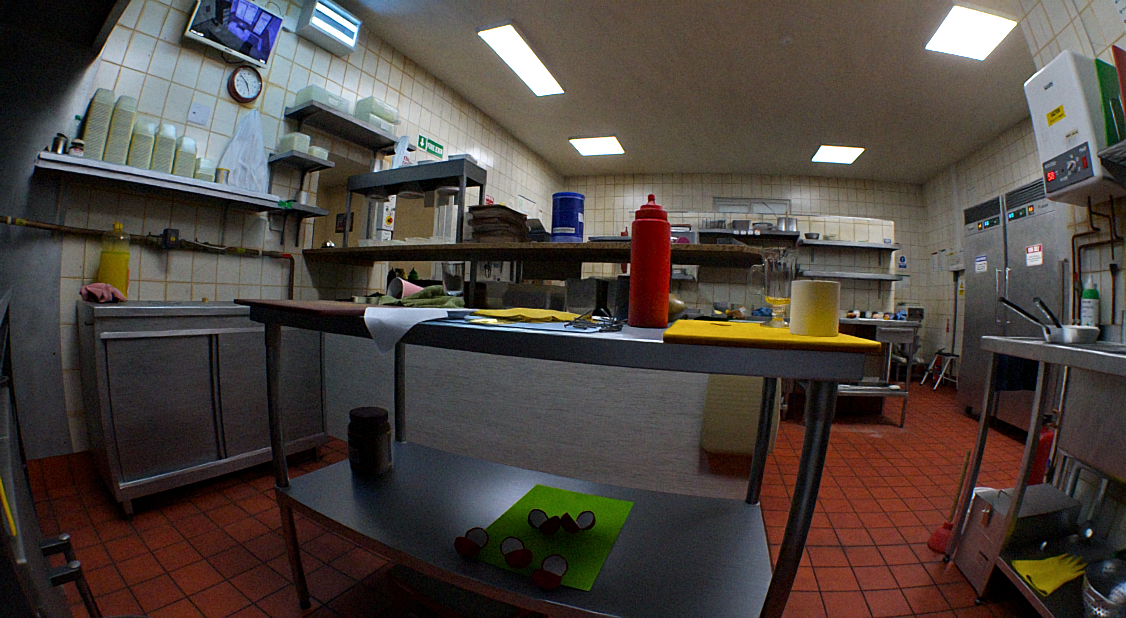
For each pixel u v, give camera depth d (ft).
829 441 8.338
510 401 6.483
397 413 4.563
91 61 3.325
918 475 5.711
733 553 2.489
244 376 5.258
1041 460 3.077
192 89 5.196
